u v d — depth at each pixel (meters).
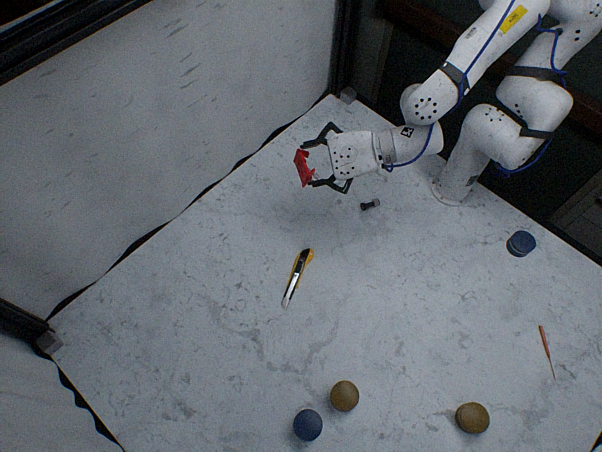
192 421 0.949
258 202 1.216
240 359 1.014
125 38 0.738
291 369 1.006
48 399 0.850
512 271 1.136
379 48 1.867
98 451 0.806
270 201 1.218
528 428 0.958
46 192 0.817
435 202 1.230
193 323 1.051
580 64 1.334
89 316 1.053
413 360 1.022
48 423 0.756
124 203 1.011
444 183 1.189
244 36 0.952
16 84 0.649
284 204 1.215
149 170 0.985
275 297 1.087
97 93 0.756
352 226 1.187
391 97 2.026
